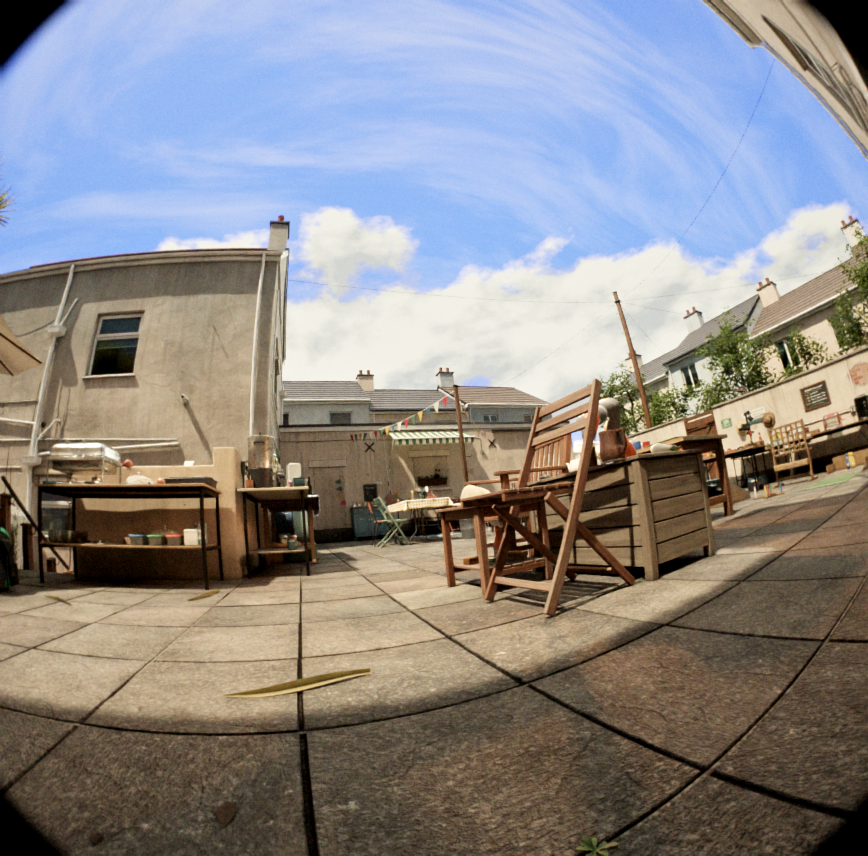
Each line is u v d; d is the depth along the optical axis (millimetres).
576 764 404
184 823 260
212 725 542
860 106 1203
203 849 225
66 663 656
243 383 6635
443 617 1412
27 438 4830
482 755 471
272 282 7268
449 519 2103
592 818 284
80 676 608
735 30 2890
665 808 263
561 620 1155
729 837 177
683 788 287
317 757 477
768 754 270
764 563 1153
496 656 922
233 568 2796
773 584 896
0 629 721
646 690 569
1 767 191
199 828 259
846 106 1730
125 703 546
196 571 2684
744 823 185
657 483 1536
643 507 1482
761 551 1350
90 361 5724
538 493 1360
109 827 200
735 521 2503
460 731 556
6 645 621
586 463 1423
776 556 1184
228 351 6662
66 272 5646
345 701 706
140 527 2596
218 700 658
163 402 6032
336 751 499
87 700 505
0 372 2725
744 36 2929
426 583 2281
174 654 921
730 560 1377
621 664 717
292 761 458
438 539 7304
